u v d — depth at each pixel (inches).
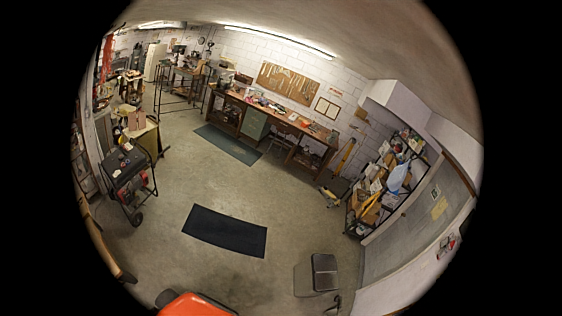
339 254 80.66
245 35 134.95
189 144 113.89
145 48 185.45
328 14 28.11
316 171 132.17
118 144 69.30
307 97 140.51
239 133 141.67
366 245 89.14
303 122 121.91
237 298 44.88
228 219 78.98
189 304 19.50
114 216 42.59
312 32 55.10
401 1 7.31
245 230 77.38
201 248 59.49
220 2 38.96
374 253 74.80
